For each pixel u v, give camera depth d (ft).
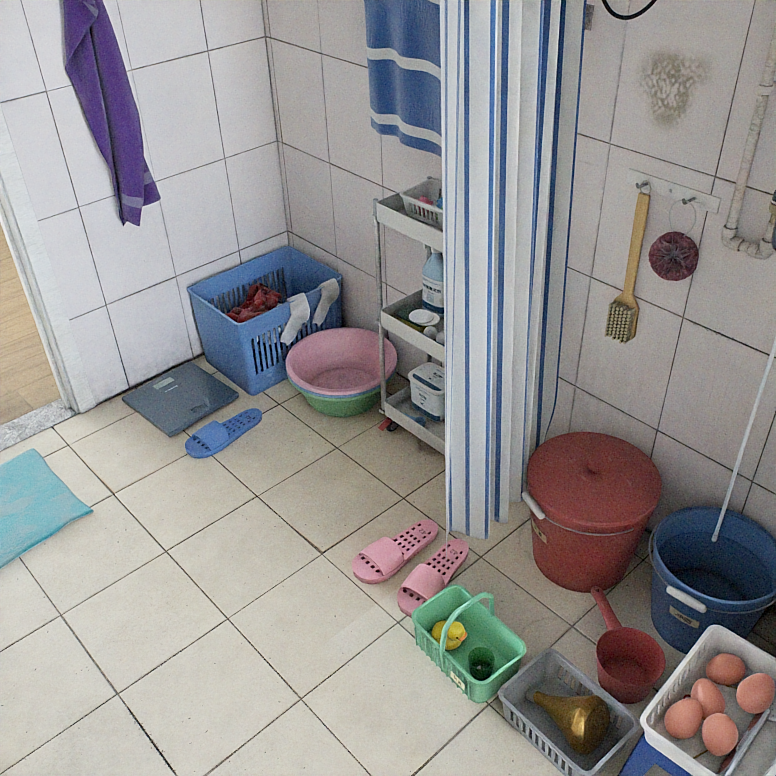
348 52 7.539
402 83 6.499
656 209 5.807
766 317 5.531
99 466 8.172
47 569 7.143
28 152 7.289
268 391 9.065
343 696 6.100
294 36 8.029
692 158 5.430
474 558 7.110
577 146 6.082
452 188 4.771
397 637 6.494
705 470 6.507
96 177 7.822
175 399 8.869
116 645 6.507
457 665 5.908
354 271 9.031
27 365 9.587
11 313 10.510
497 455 6.303
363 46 7.352
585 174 6.137
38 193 7.511
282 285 9.865
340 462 8.122
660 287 6.071
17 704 6.123
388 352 8.807
